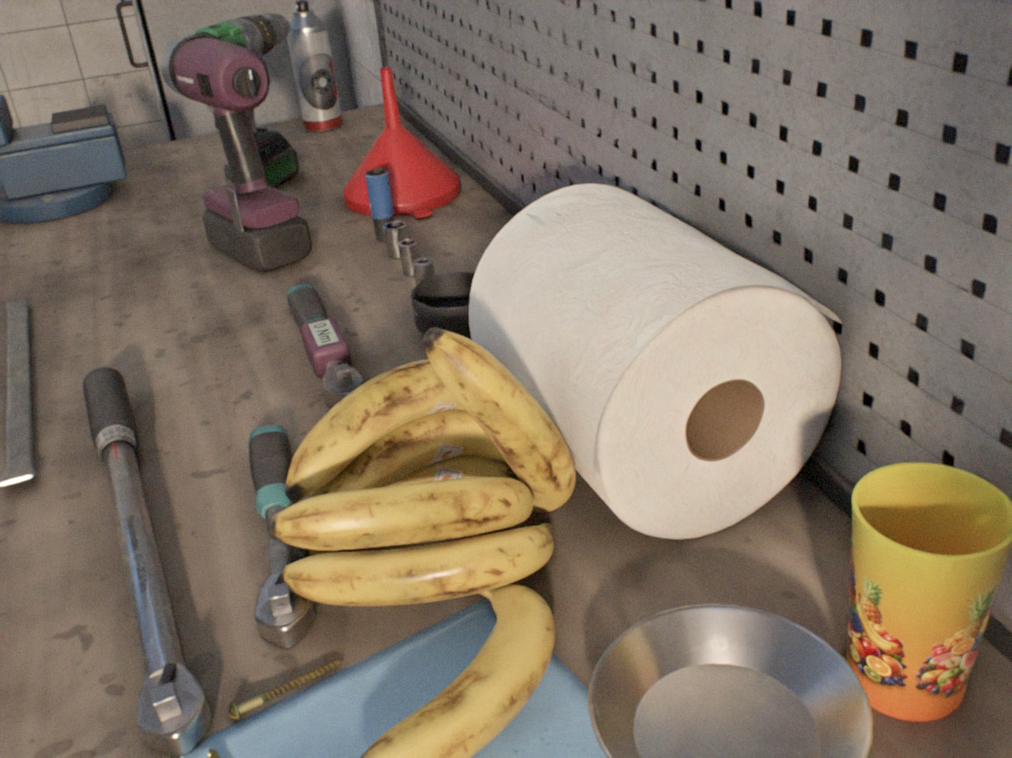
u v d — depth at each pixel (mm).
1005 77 497
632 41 861
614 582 677
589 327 651
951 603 507
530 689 572
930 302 588
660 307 620
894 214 598
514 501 641
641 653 586
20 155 1386
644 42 841
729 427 697
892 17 560
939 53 534
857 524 526
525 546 636
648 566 688
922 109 555
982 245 538
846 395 690
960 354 575
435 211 1307
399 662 630
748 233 759
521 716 585
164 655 618
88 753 588
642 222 720
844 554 682
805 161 669
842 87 615
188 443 871
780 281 655
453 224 1263
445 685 611
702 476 679
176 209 1396
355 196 1323
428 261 1073
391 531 597
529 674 573
